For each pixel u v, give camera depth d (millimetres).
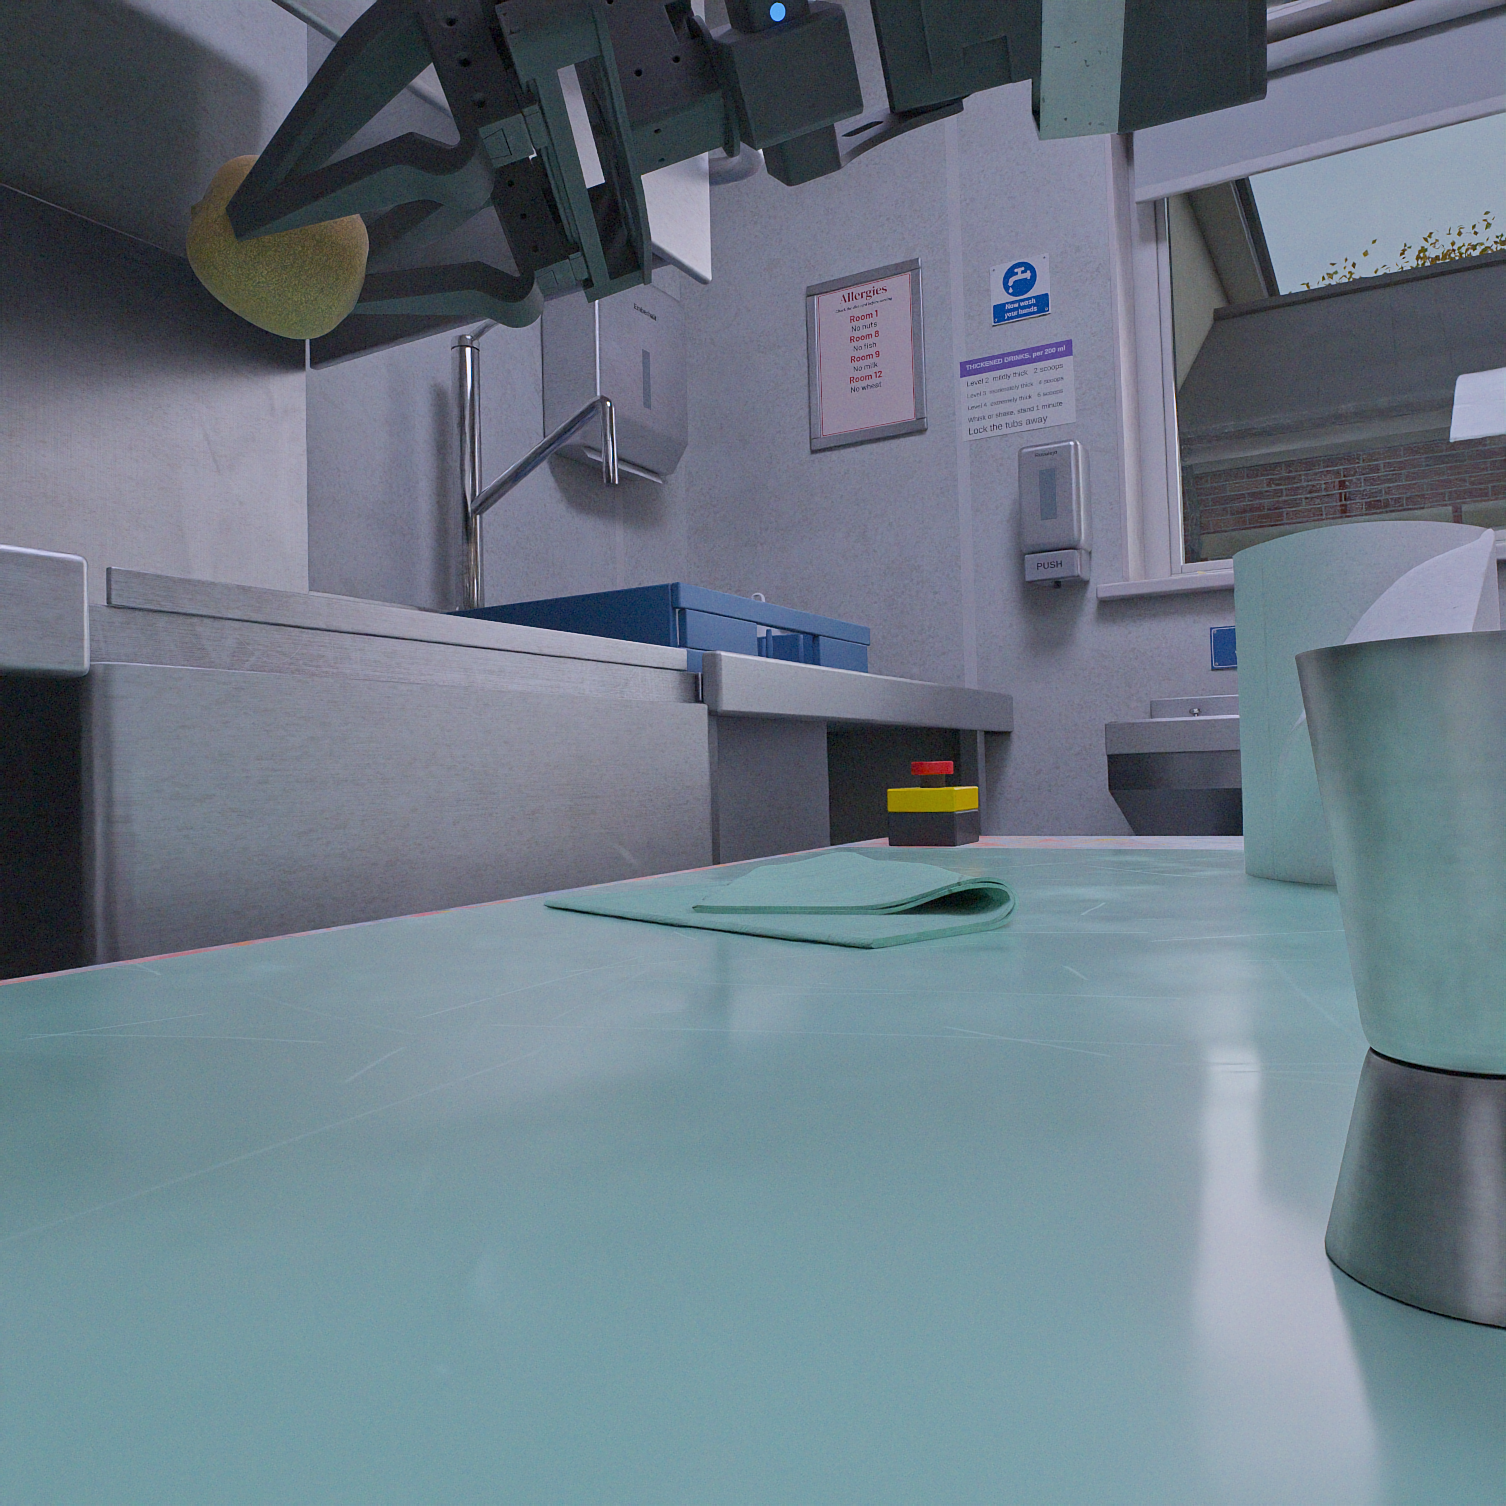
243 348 1387
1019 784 2059
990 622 2089
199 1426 126
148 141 1386
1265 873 679
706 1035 314
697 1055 291
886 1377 134
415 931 550
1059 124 347
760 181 2337
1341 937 448
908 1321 147
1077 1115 232
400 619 831
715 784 1245
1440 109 1799
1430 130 1807
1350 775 155
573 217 361
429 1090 265
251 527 1389
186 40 1435
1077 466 1924
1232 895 599
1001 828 2075
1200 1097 241
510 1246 175
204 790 668
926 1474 115
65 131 1297
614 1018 339
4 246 1145
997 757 2080
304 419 1463
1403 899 150
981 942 465
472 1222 185
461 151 294
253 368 1399
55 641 592
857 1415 126
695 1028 323
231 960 472
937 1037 303
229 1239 180
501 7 271
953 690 1781
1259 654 680
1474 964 145
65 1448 122
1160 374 2087
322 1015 354
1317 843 638
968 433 2110
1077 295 2013
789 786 1527
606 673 1050
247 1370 139
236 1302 157
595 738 995
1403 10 1791
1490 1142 144
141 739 635
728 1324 148
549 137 316
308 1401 131
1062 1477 113
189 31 1439
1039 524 1950
